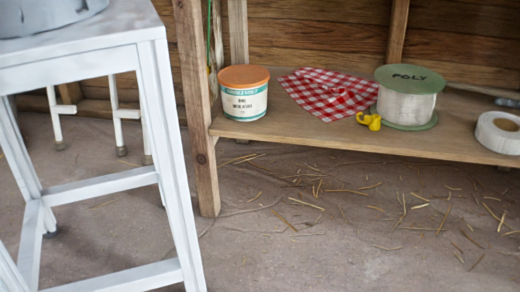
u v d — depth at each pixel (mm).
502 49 1174
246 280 916
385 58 1257
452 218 1065
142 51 524
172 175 656
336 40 1282
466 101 1041
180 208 698
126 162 1310
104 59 513
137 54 527
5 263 630
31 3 508
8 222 1070
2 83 477
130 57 524
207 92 911
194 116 913
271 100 1051
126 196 1168
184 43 816
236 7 1124
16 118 1329
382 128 929
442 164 1272
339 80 1147
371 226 1052
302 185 1200
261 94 939
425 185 1186
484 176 1214
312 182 1211
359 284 898
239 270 941
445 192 1157
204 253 986
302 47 1320
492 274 899
